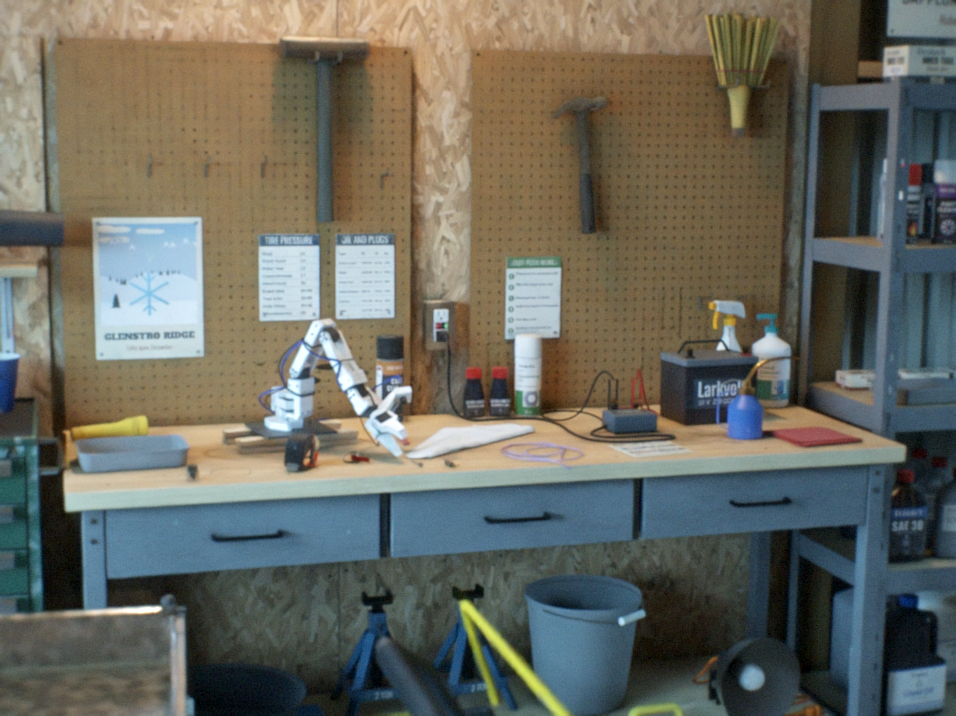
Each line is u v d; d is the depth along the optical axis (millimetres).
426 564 3619
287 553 2905
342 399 3472
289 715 3111
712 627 3874
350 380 3051
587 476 3029
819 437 3267
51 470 2928
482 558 3659
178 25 3263
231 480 2846
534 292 3565
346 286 3431
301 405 3139
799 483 3211
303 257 3392
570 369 3625
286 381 3451
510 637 3713
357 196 3410
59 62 3181
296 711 3153
